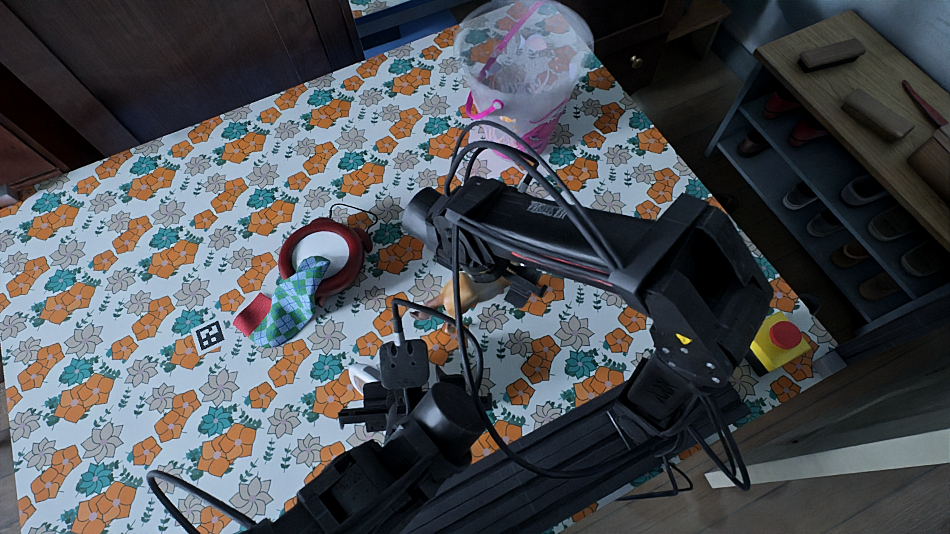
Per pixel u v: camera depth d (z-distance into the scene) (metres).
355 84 1.088
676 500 1.384
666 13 1.536
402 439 0.450
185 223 0.958
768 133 1.559
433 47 1.126
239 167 1.007
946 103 1.346
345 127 1.041
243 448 0.786
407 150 1.012
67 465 0.785
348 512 0.398
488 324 0.857
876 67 1.405
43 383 0.839
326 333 0.859
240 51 1.063
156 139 1.043
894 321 0.677
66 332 0.875
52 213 0.976
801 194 1.582
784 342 0.748
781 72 1.408
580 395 0.804
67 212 0.976
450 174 0.535
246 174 1.000
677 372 0.428
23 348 0.865
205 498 0.399
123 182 1.001
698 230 0.396
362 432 0.791
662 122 1.915
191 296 0.895
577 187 0.964
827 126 1.343
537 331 0.849
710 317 0.369
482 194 0.499
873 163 1.277
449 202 0.528
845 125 1.327
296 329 0.859
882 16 1.441
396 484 0.362
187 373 0.838
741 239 0.385
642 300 0.369
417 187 0.975
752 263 0.393
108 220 0.966
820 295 1.613
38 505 0.763
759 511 1.367
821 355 0.818
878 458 0.777
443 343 0.846
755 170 1.713
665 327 0.381
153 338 0.865
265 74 1.131
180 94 1.084
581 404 0.798
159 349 0.857
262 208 0.966
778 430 1.450
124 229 0.956
